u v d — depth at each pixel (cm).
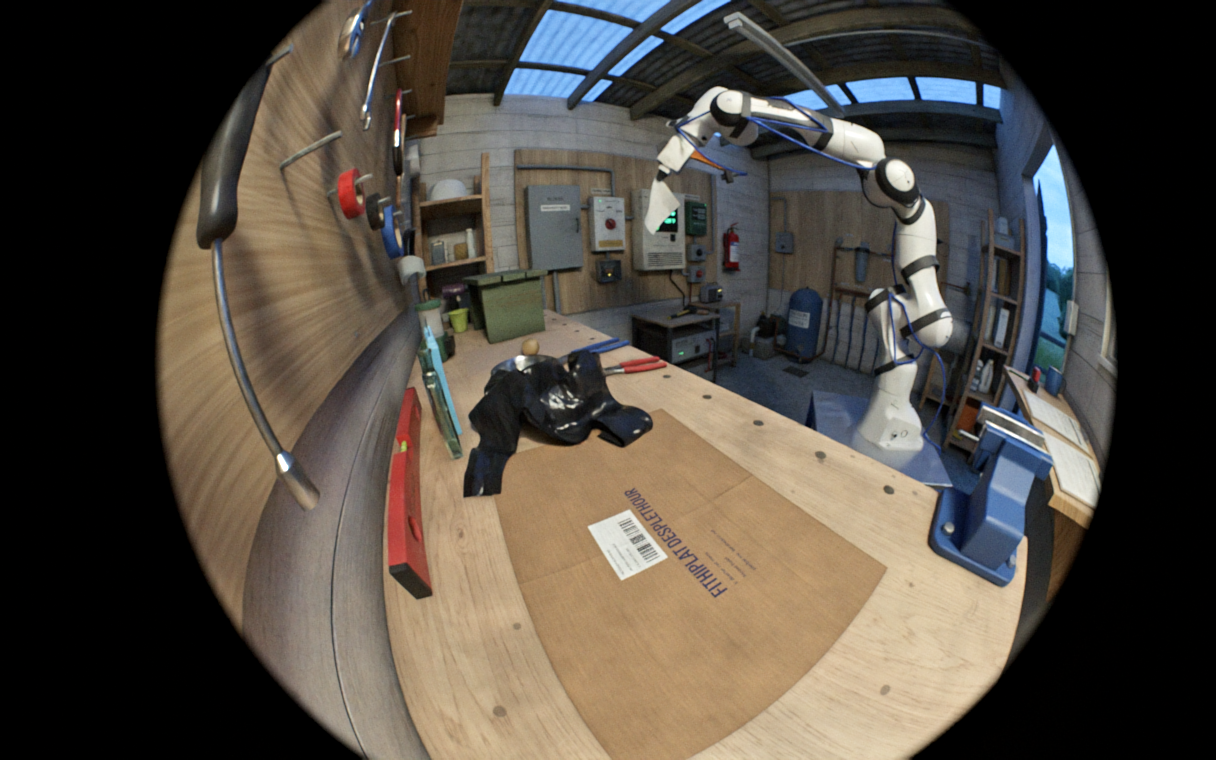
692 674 13.5
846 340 279.5
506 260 180.2
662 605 19.9
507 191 164.3
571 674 13.5
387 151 41.9
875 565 18.6
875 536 22.3
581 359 47.9
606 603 20.2
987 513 12.0
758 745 6.2
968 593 9.2
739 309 276.0
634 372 67.1
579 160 180.9
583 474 36.4
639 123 194.9
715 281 292.2
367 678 5.3
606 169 190.3
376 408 37.3
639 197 203.9
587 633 17.3
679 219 225.9
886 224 203.1
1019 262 60.9
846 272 258.3
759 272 334.1
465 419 49.2
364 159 27.9
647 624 18.2
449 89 110.2
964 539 14.1
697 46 102.6
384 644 10.7
